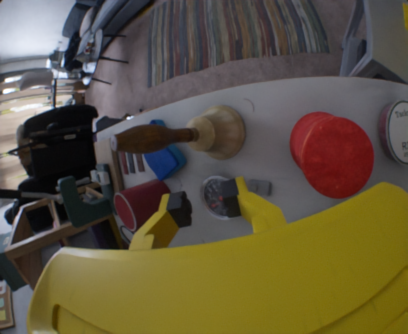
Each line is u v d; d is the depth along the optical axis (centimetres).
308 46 59.3
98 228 59.9
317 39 54.5
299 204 18.7
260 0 61.4
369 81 9.8
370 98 10.4
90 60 124.8
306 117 15.0
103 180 40.0
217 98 22.0
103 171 42.9
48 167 75.6
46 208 79.6
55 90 176.1
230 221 25.6
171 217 8.9
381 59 12.2
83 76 136.9
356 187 6.5
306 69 65.2
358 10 15.5
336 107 13.5
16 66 114.9
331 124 6.9
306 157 8.2
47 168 74.9
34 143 64.7
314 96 14.8
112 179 43.9
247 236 5.1
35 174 66.7
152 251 5.5
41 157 70.3
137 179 38.8
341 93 12.7
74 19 107.7
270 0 58.1
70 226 43.2
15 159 161.2
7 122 132.9
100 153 46.0
